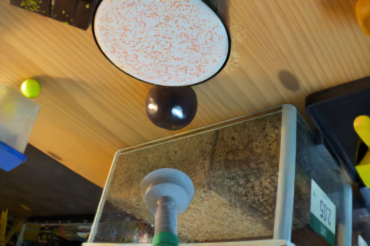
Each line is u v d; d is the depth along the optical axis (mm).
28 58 499
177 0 188
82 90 539
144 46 221
